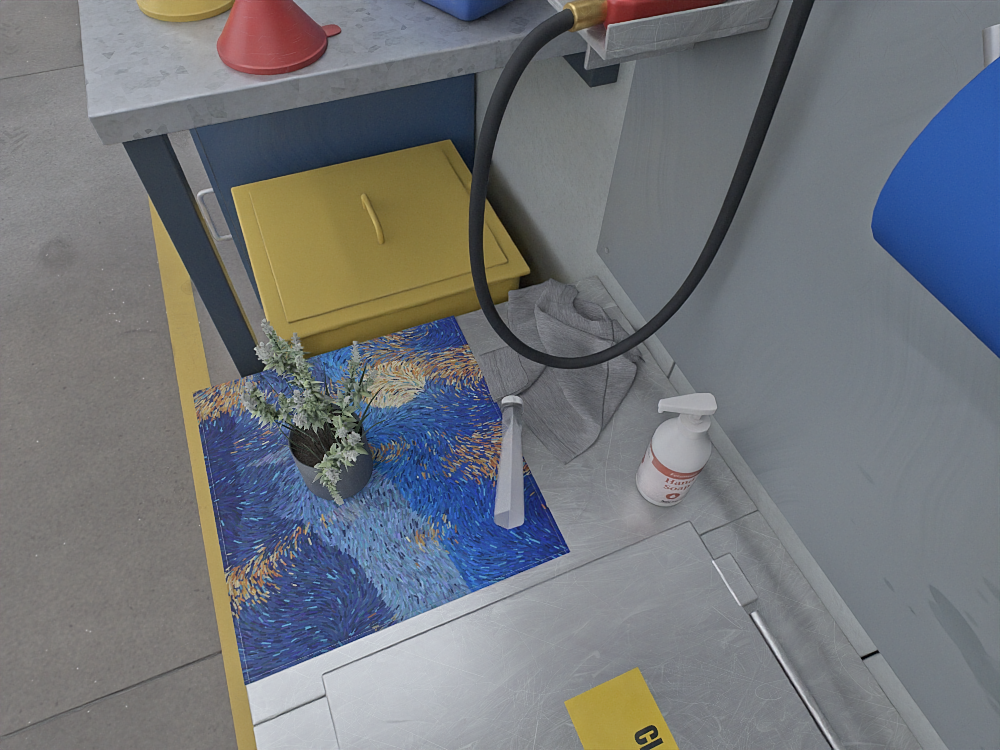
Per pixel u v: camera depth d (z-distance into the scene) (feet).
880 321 1.786
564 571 2.538
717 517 2.692
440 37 2.343
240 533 2.581
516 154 4.045
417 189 4.074
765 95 1.769
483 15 2.425
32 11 8.186
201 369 5.032
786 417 2.289
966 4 1.338
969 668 1.858
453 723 2.176
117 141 2.091
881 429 1.899
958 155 0.940
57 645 3.834
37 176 6.314
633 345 2.648
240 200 3.985
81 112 6.952
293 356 2.401
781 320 2.161
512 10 2.479
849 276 1.840
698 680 2.279
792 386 2.210
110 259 5.691
